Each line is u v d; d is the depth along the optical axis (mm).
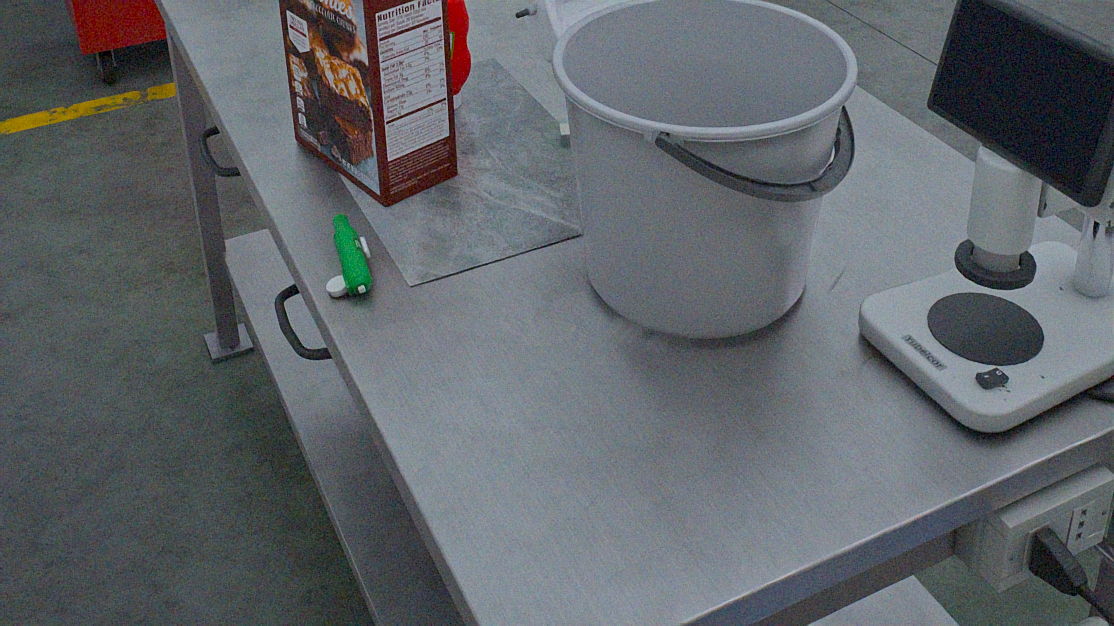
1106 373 1091
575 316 1203
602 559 945
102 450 2213
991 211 1052
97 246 2771
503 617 901
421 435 1066
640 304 1168
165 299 2595
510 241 1314
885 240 1303
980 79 1060
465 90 1615
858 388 1105
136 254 2740
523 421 1078
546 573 935
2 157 3123
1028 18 1017
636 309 1174
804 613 1027
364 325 1198
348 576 1958
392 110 1336
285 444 2216
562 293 1235
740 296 1142
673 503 992
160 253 2742
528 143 1492
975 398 1048
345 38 1331
